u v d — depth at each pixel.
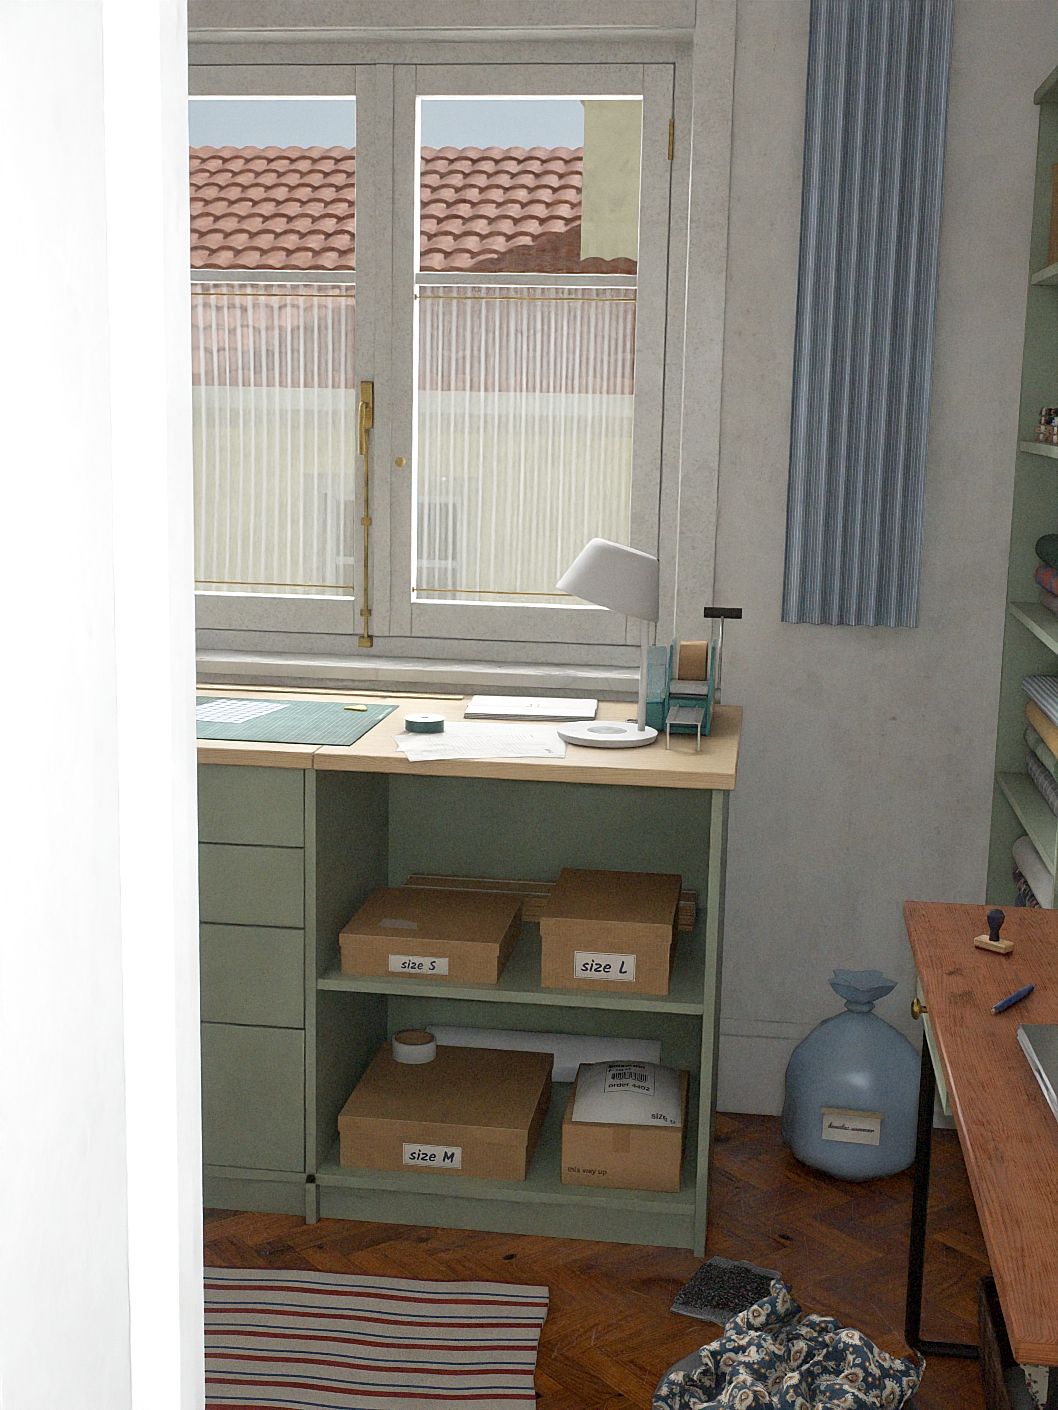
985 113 3.375
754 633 3.607
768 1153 3.572
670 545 3.720
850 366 3.407
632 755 3.086
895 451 3.439
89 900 0.365
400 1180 3.189
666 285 3.626
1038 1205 1.711
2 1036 0.326
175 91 0.361
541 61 3.586
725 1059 3.754
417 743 3.143
